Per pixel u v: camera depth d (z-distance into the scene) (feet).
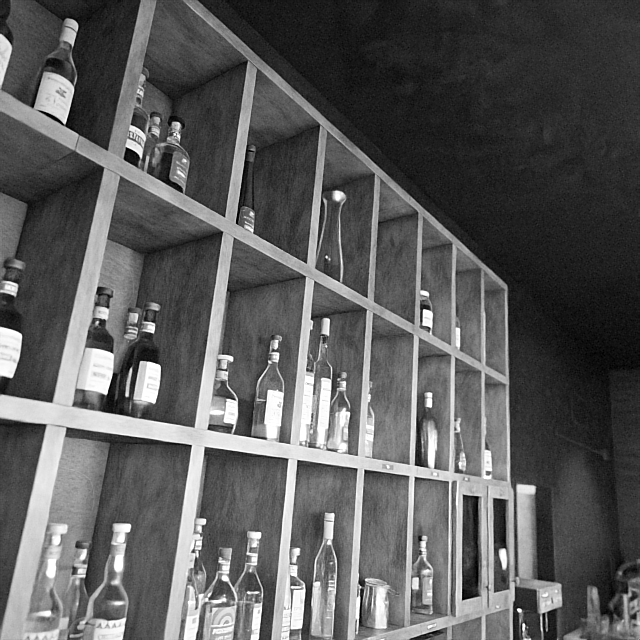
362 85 8.144
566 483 16.459
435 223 8.133
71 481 4.544
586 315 16.915
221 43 5.052
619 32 6.887
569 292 15.238
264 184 6.363
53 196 4.266
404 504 6.663
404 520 6.607
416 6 6.759
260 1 6.871
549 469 15.296
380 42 7.342
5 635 3.047
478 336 9.116
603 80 7.672
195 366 4.434
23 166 3.946
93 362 3.706
